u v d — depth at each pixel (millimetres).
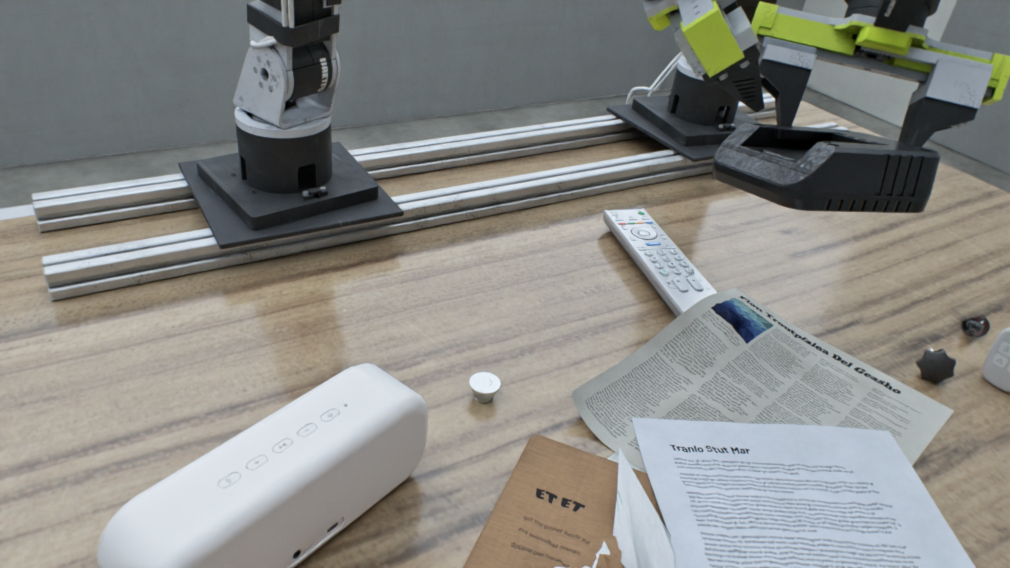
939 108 552
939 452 600
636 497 508
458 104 3361
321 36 681
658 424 595
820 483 557
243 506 399
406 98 3216
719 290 772
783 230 896
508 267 772
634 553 473
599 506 517
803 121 1224
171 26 2613
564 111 3537
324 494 443
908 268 847
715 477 551
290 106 751
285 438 441
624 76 3753
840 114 3867
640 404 613
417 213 805
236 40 2745
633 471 547
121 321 643
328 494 446
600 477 539
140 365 600
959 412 644
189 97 2770
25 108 2526
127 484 502
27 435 529
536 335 680
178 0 2580
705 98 1002
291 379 602
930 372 668
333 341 647
